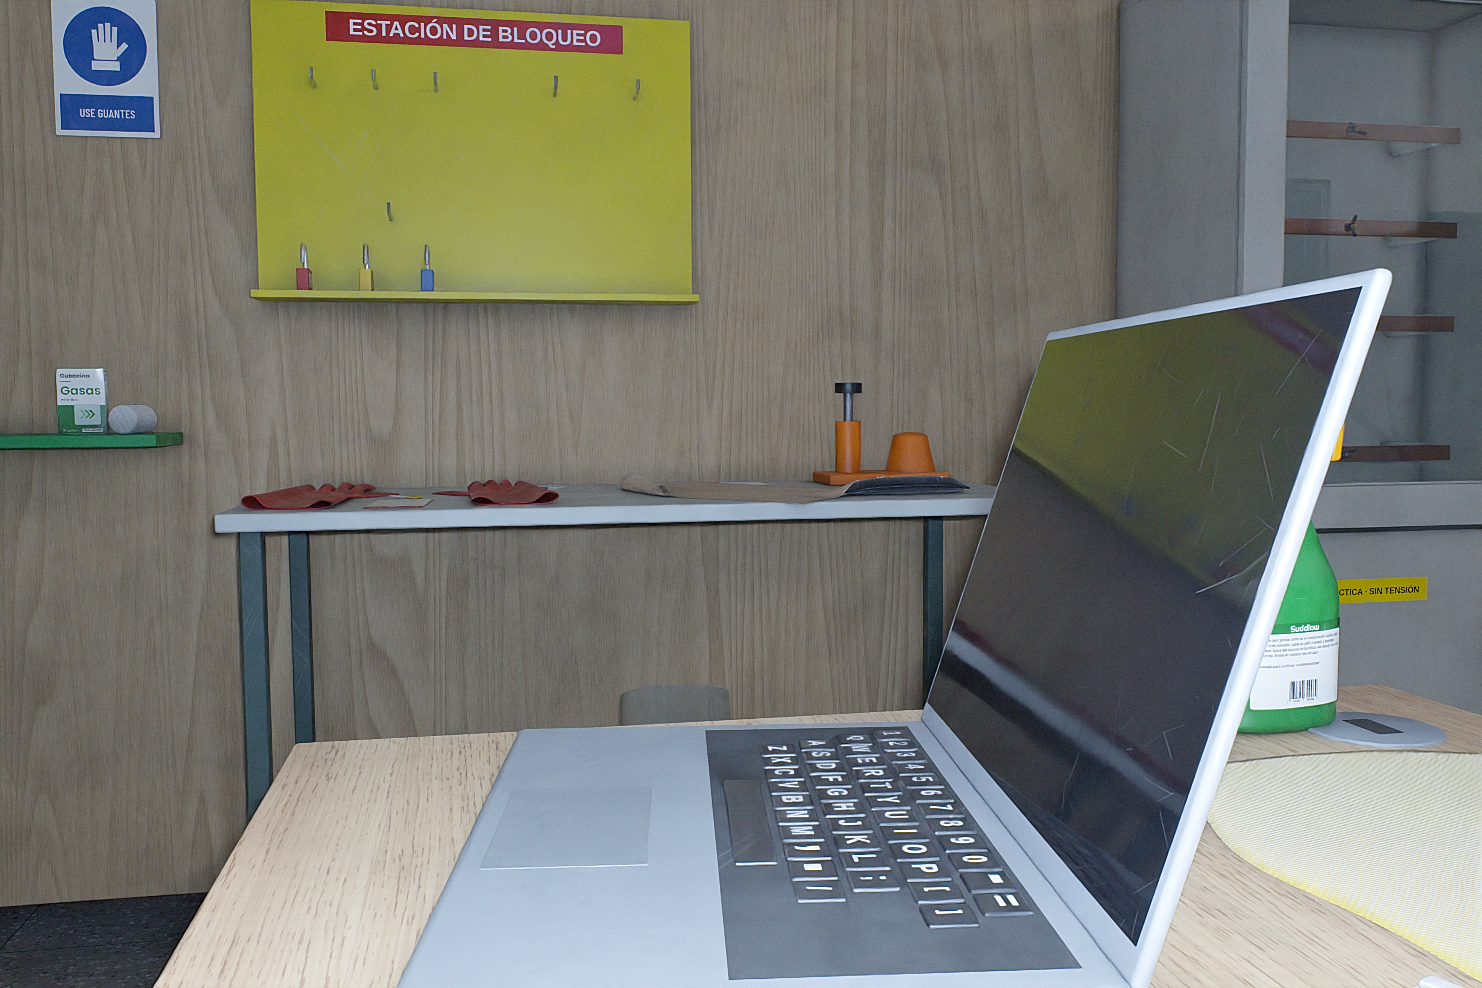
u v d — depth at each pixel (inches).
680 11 89.19
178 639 85.55
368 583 87.73
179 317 84.16
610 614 91.17
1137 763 16.52
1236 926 18.18
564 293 85.49
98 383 79.84
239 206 84.42
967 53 93.48
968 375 95.21
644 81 88.50
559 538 90.09
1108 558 19.76
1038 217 95.43
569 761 24.61
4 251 81.81
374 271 85.86
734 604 92.91
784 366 92.41
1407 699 31.97
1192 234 86.24
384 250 85.89
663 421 90.96
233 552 85.85
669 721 92.56
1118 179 96.24
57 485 83.40
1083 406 23.29
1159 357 20.28
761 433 92.42
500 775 23.78
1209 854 21.10
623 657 91.57
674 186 89.41
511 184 87.22
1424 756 26.60
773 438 92.62
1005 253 95.12
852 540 94.33
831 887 17.95
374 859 21.09
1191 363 18.91
